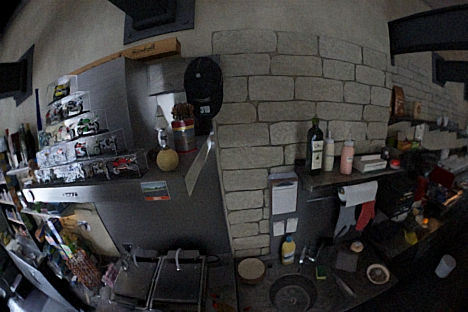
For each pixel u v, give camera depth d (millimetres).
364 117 932
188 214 959
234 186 942
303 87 816
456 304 750
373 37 764
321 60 784
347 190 850
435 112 1411
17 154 384
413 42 688
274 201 999
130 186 351
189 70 548
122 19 505
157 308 593
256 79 762
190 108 564
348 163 803
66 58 461
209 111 692
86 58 519
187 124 528
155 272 777
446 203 1236
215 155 867
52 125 250
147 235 965
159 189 360
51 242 636
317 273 1009
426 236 1074
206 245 1067
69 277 657
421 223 1219
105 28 492
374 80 855
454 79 1009
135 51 459
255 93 785
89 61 533
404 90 1240
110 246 953
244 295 908
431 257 1591
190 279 766
